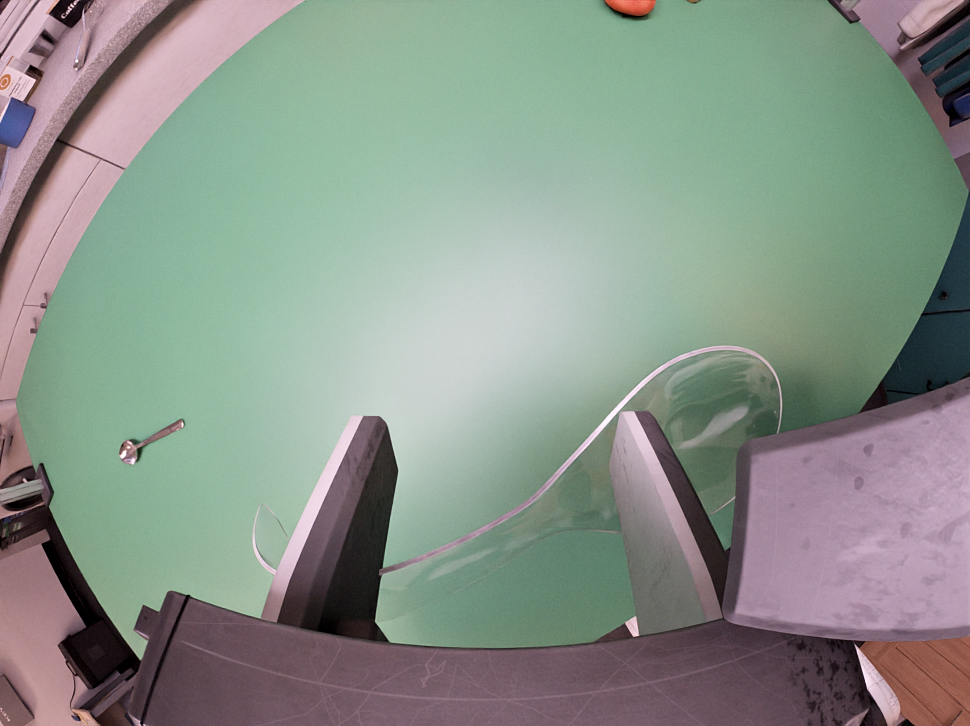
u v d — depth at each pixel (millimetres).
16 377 536
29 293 451
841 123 284
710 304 305
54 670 697
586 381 313
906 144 272
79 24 232
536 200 311
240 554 339
